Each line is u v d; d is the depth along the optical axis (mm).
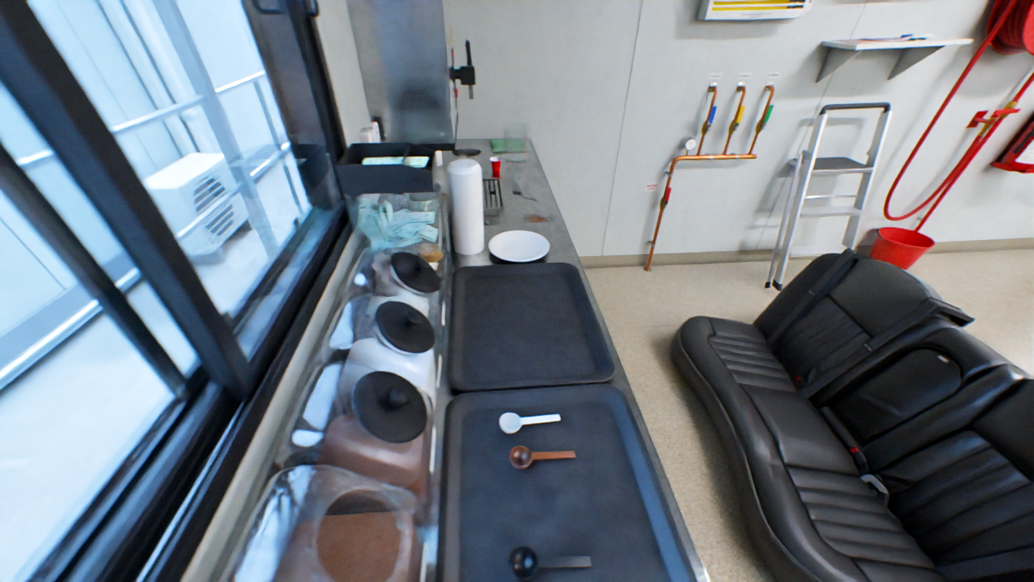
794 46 2136
